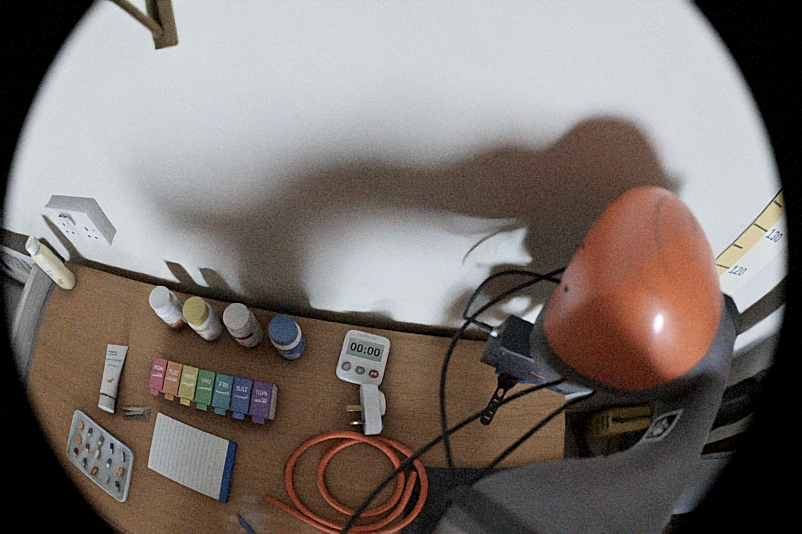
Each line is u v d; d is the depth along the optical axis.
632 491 0.108
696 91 0.172
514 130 0.253
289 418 0.482
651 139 0.226
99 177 0.338
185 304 0.471
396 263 0.436
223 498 0.389
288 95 0.247
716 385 0.150
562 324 0.220
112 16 0.159
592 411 1.292
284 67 0.225
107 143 0.287
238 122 0.271
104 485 0.342
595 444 1.278
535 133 0.252
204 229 0.418
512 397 0.251
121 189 0.358
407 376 0.536
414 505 0.424
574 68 0.196
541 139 0.255
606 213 0.200
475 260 0.412
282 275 0.498
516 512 0.120
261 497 0.408
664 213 0.154
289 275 0.495
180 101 0.248
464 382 0.537
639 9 0.139
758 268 0.326
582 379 0.226
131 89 0.230
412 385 0.529
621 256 0.163
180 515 0.360
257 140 0.288
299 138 0.284
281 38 0.203
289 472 0.430
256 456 0.443
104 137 0.279
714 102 0.171
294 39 0.204
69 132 0.265
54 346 0.452
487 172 0.295
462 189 0.317
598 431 1.177
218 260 0.485
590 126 0.234
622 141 0.237
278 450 0.453
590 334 0.187
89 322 0.500
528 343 0.348
